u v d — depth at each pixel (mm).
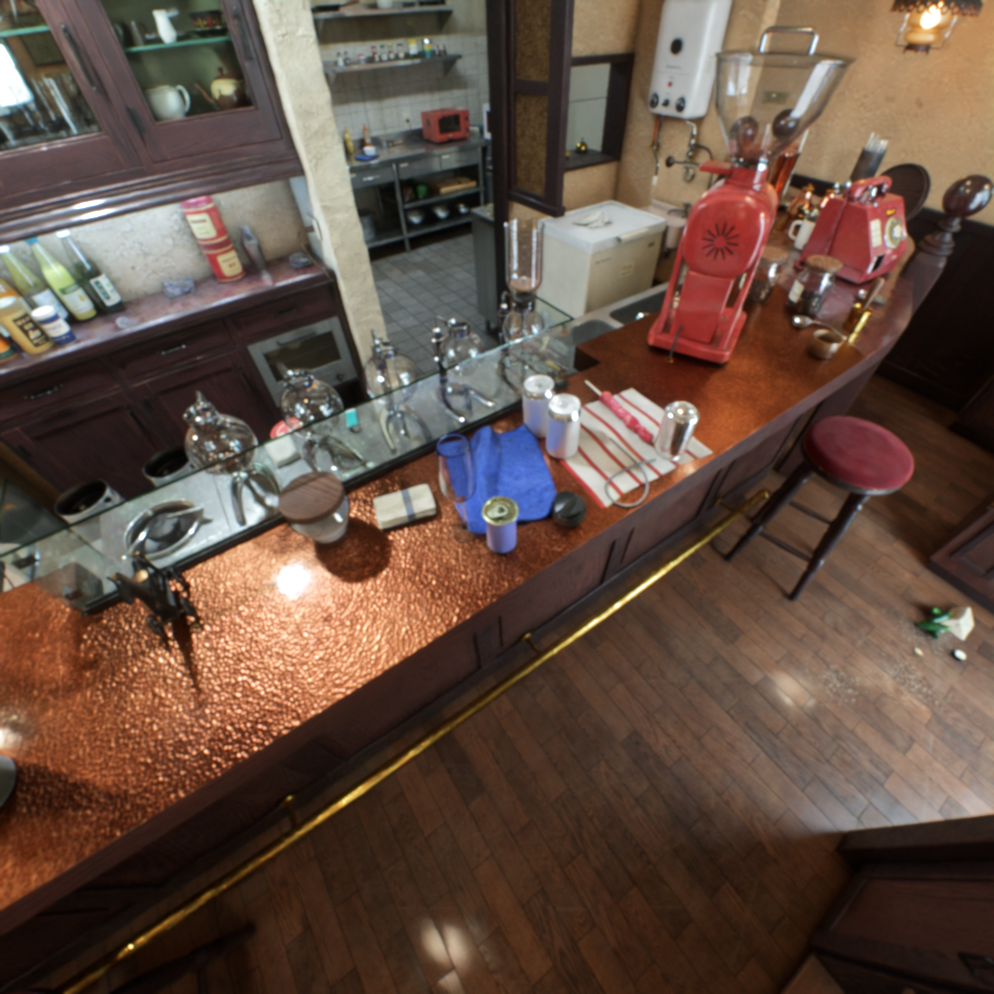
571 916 1194
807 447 1444
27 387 1447
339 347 2025
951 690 1537
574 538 794
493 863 1278
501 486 875
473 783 1415
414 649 670
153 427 1768
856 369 1154
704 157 2165
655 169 2409
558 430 860
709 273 1012
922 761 1397
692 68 1898
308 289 1771
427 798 1391
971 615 1679
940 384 2543
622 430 978
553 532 804
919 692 1538
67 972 1122
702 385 1079
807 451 1446
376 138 4006
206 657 669
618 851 1286
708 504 1921
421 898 1229
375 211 4414
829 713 1509
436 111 3923
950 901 835
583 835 1315
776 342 1200
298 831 1166
